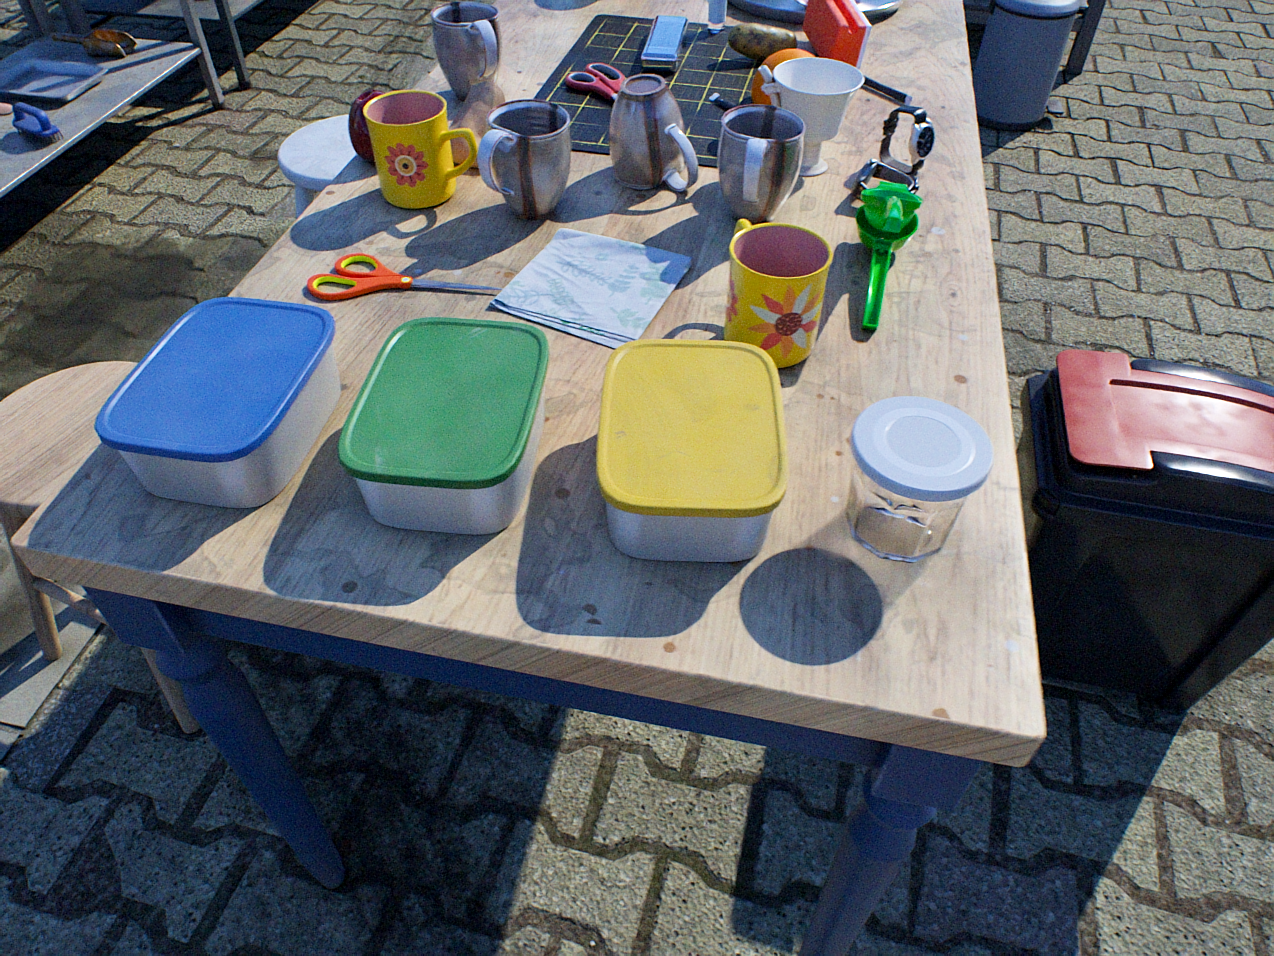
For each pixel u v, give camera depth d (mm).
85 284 2251
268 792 1007
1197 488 1107
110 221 2464
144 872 1258
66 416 1252
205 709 872
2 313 2166
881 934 1209
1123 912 1224
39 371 2015
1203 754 1386
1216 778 1359
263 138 2802
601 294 894
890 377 814
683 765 1376
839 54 1243
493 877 1259
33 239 2398
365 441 655
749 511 611
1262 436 1161
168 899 1233
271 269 931
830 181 1062
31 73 2662
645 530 639
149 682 1469
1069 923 1215
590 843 1293
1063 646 1409
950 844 1290
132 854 1275
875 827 767
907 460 610
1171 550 1201
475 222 995
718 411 679
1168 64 3250
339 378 810
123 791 1340
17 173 2240
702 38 1360
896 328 864
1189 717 1431
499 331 746
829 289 909
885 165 1030
